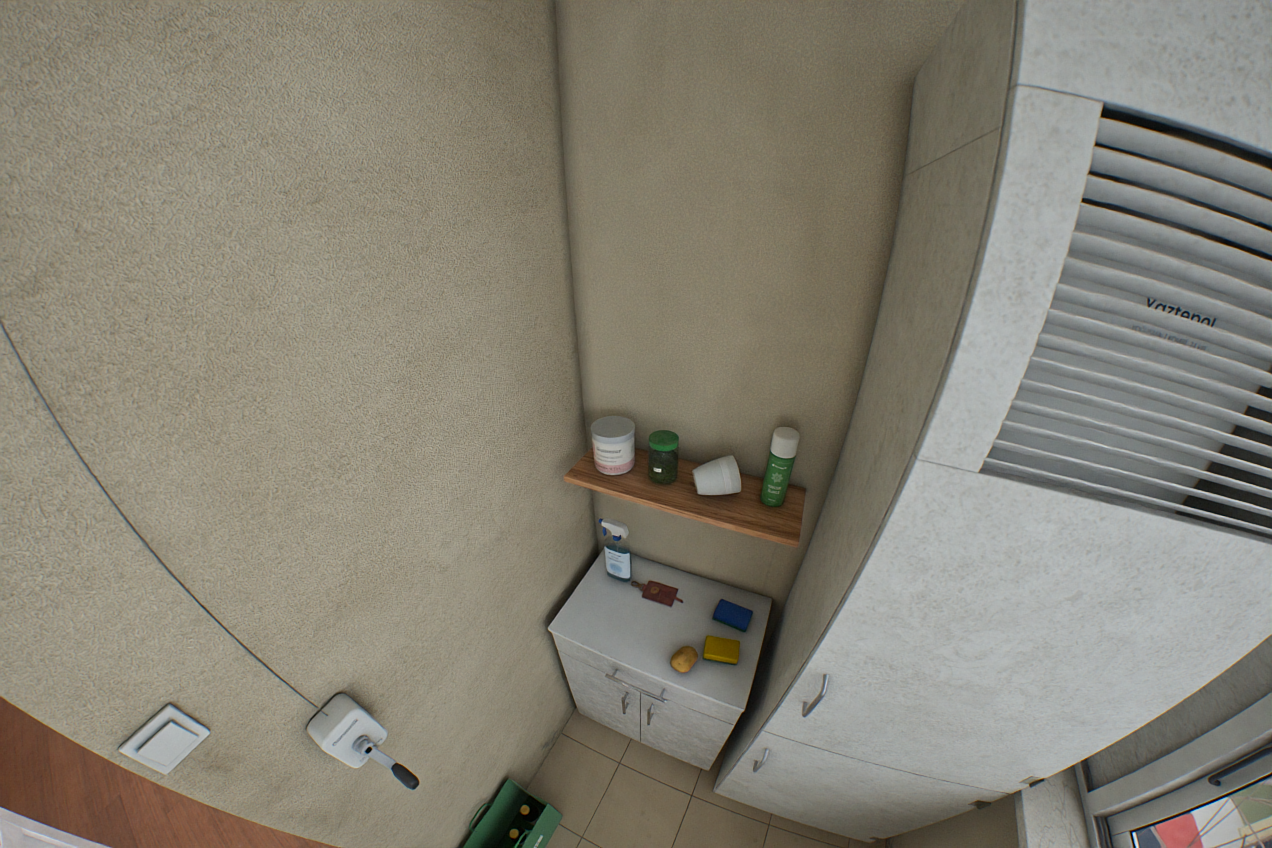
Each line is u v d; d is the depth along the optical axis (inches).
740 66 21.66
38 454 7.02
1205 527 8.29
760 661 53.12
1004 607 14.56
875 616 18.46
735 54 21.32
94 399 8.62
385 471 22.47
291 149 12.92
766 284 29.23
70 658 7.73
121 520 9.86
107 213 7.64
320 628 19.27
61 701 7.14
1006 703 17.00
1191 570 9.03
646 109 25.87
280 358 15.38
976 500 13.22
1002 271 9.43
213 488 13.37
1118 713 13.29
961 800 24.16
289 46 10.88
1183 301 6.74
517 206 27.48
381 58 14.73
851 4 16.62
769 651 46.12
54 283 6.71
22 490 6.57
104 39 5.31
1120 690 12.76
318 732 17.91
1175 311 9.41
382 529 22.90
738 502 35.25
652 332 35.89
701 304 32.48
